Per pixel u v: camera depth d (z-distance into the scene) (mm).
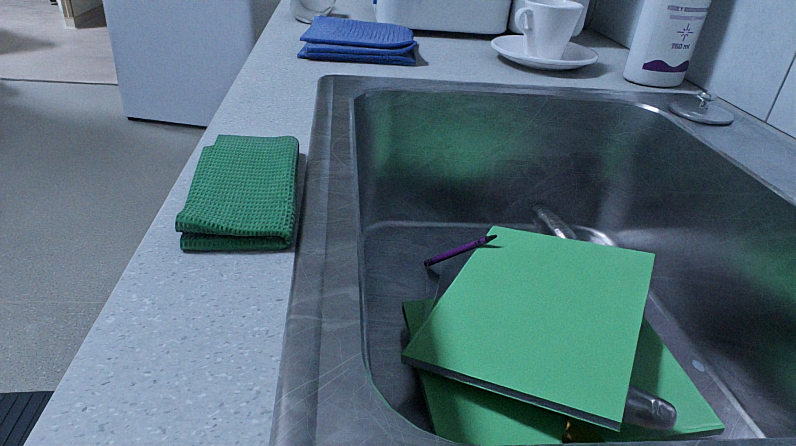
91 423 209
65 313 1530
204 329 258
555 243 569
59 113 2770
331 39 693
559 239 576
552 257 547
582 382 398
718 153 519
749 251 473
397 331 515
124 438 205
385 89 605
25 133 2531
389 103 613
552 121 642
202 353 245
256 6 2465
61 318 1511
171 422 213
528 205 692
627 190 661
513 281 516
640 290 489
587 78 718
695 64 731
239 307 274
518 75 702
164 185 2212
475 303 490
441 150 646
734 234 491
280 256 314
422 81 631
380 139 629
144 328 255
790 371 423
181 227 303
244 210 331
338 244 326
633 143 646
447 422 414
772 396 438
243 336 256
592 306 474
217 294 281
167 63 2563
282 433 208
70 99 2950
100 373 230
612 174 671
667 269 580
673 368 468
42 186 2125
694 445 220
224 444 206
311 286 286
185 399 222
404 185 662
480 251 567
